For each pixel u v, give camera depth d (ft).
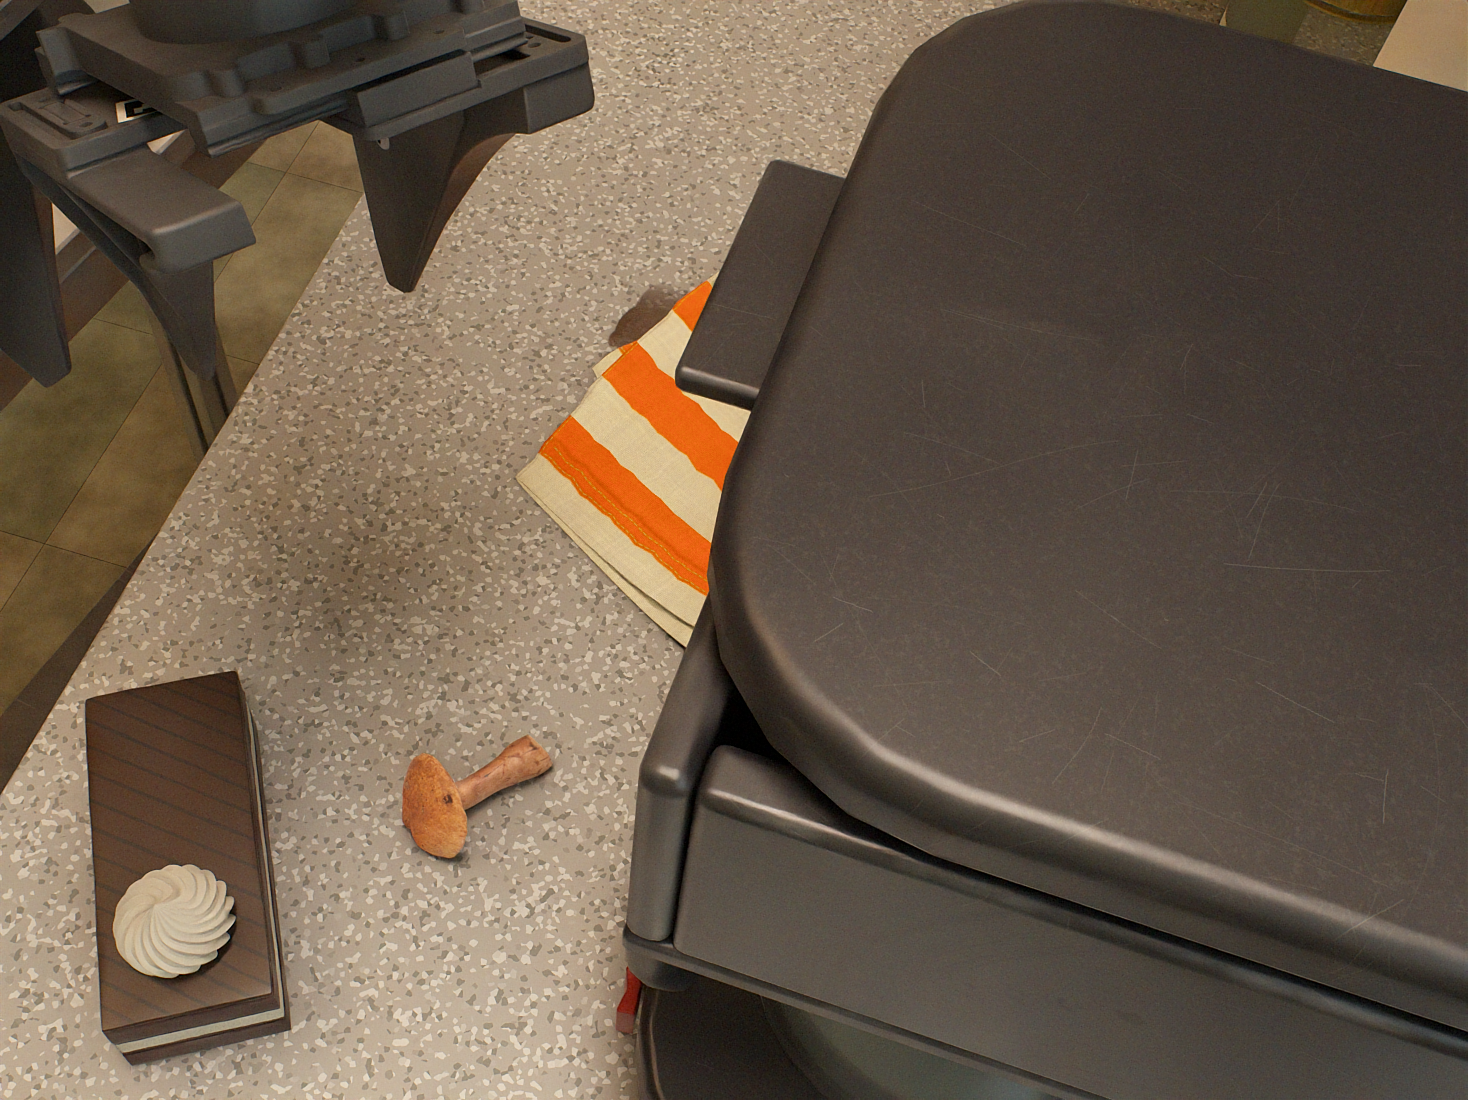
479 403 2.224
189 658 1.963
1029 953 0.825
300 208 6.465
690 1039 1.623
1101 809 0.735
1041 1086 0.983
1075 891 0.750
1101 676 0.776
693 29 2.715
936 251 0.929
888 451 0.842
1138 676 0.778
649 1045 1.619
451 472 2.154
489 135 1.252
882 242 0.929
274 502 2.102
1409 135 1.024
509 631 2.023
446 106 1.141
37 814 1.834
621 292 2.364
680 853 0.877
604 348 2.300
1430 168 1.008
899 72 1.024
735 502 0.821
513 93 1.194
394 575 2.055
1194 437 0.866
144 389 5.886
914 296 0.907
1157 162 0.988
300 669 1.968
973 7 2.814
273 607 2.013
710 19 2.734
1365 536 0.838
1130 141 0.997
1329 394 0.892
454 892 1.825
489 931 1.803
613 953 1.801
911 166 0.967
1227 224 0.963
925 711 0.756
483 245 2.393
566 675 1.995
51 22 1.343
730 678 0.845
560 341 2.300
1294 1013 0.783
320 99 1.103
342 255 2.357
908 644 0.776
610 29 2.696
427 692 1.965
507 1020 1.748
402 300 2.318
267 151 6.631
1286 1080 0.854
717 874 0.870
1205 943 0.751
